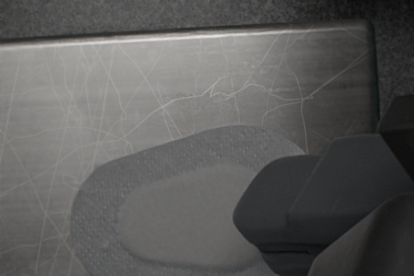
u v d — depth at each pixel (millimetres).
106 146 294
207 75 295
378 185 224
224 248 293
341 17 1201
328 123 296
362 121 297
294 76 296
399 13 1203
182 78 295
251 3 1196
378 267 62
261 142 295
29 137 293
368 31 297
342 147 247
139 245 292
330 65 296
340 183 235
